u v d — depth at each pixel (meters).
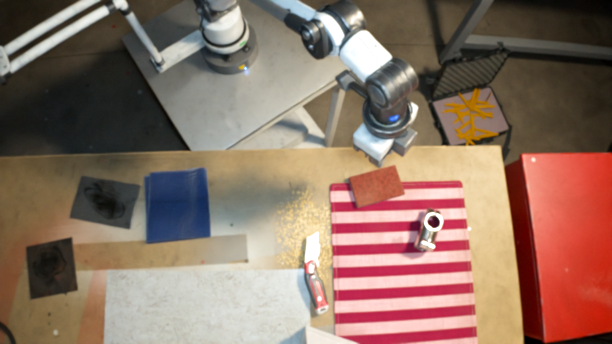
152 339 0.710
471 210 0.789
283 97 0.970
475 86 1.796
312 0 1.987
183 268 0.750
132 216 0.771
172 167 0.804
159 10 1.961
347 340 0.711
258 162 0.810
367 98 0.501
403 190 0.781
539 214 0.817
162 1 1.977
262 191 0.794
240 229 0.772
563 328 0.750
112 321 0.717
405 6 1.989
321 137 1.621
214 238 0.766
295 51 1.007
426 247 0.715
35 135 1.765
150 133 1.774
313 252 0.751
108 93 1.828
